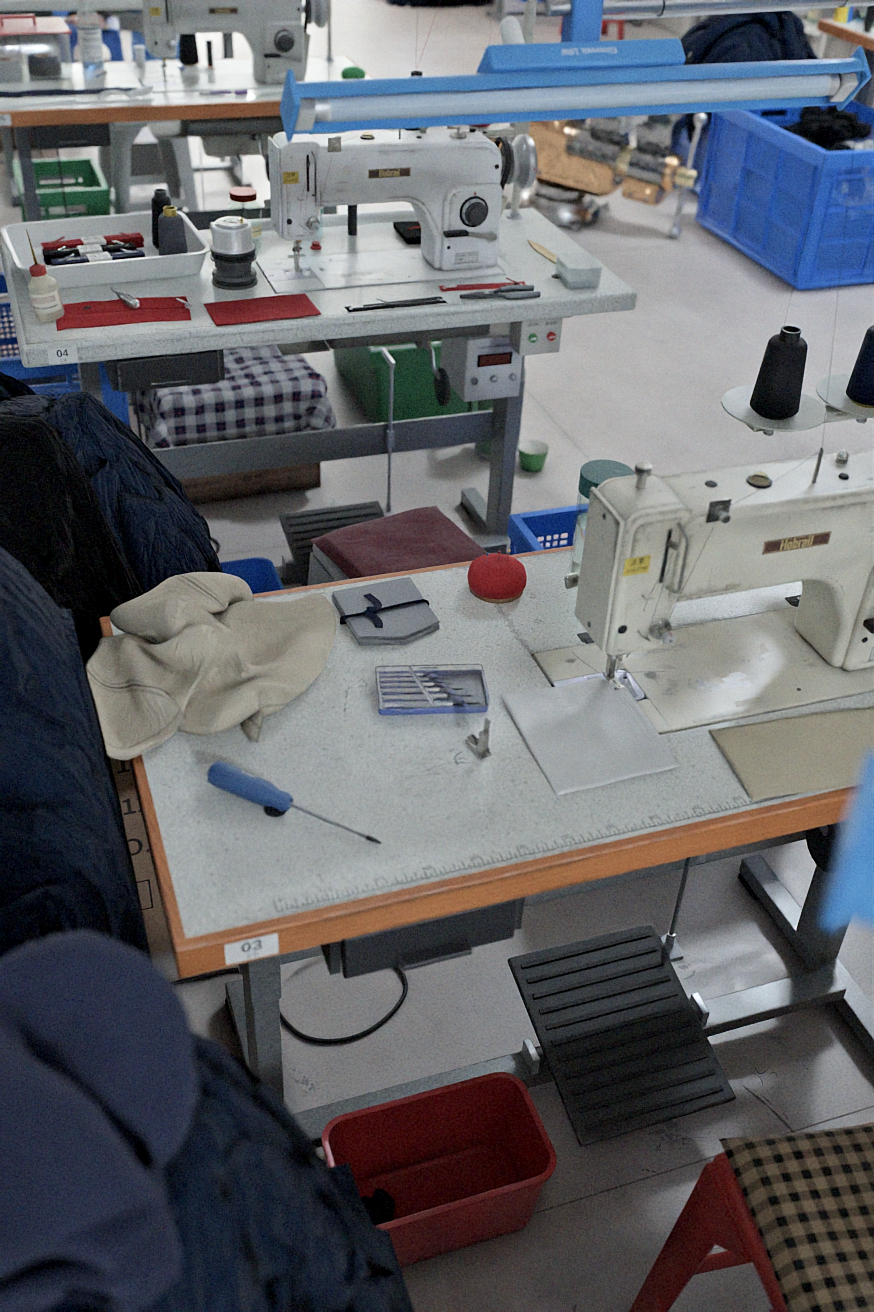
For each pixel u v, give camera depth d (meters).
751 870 2.247
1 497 1.583
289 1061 1.942
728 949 2.157
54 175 5.232
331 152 2.363
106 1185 0.625
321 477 3.416
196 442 3.149
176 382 2.304
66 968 0.725
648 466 1.321
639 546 1.317
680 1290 1.456
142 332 2.264
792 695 1.489
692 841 1.312
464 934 1.281
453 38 8.105
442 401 2.641
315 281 2.494
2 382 1.841
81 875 1.138
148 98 3.581
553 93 1.281
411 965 1.254
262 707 1.408
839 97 1.397
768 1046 2.002
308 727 1.409
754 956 2.147
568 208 5.169
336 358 3.935
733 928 2.195
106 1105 0.684
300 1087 1.906
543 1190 1.789
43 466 1.593
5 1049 0.680
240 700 1.374
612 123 4.927
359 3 8.928
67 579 1.646
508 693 1.473
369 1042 1.975
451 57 7.655
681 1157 1.840
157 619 1.434
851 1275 1.217
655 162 4.939
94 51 3.797
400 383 3.530
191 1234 0.749
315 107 1.206
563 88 1.284
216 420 3.136
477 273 2.569
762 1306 1.671
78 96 3.570
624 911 2.216
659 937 2.003
